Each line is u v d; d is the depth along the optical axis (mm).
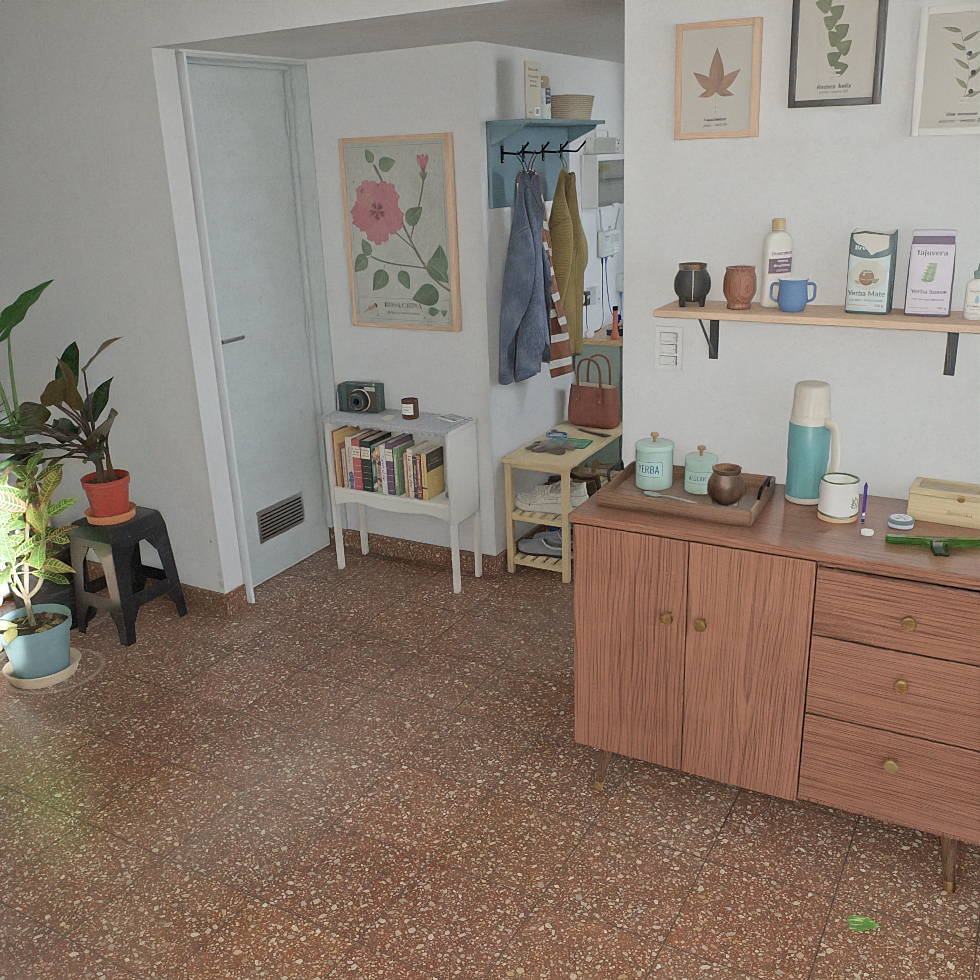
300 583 4019
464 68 3395
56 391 3325
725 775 2368
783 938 2119
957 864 2309
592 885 2301
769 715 2257
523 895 2279
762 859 2359
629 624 2370
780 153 2268
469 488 3837
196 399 3487
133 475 3792
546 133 3848
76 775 2797
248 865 2412
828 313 2208
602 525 2317
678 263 2470
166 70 3160
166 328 3451
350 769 2780
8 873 2409
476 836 2485
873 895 2227
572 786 2666
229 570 3741
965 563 1989
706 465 2397
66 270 3620
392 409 3976
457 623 3622
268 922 2226
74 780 2774
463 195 3551
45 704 3178
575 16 2820
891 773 2151
